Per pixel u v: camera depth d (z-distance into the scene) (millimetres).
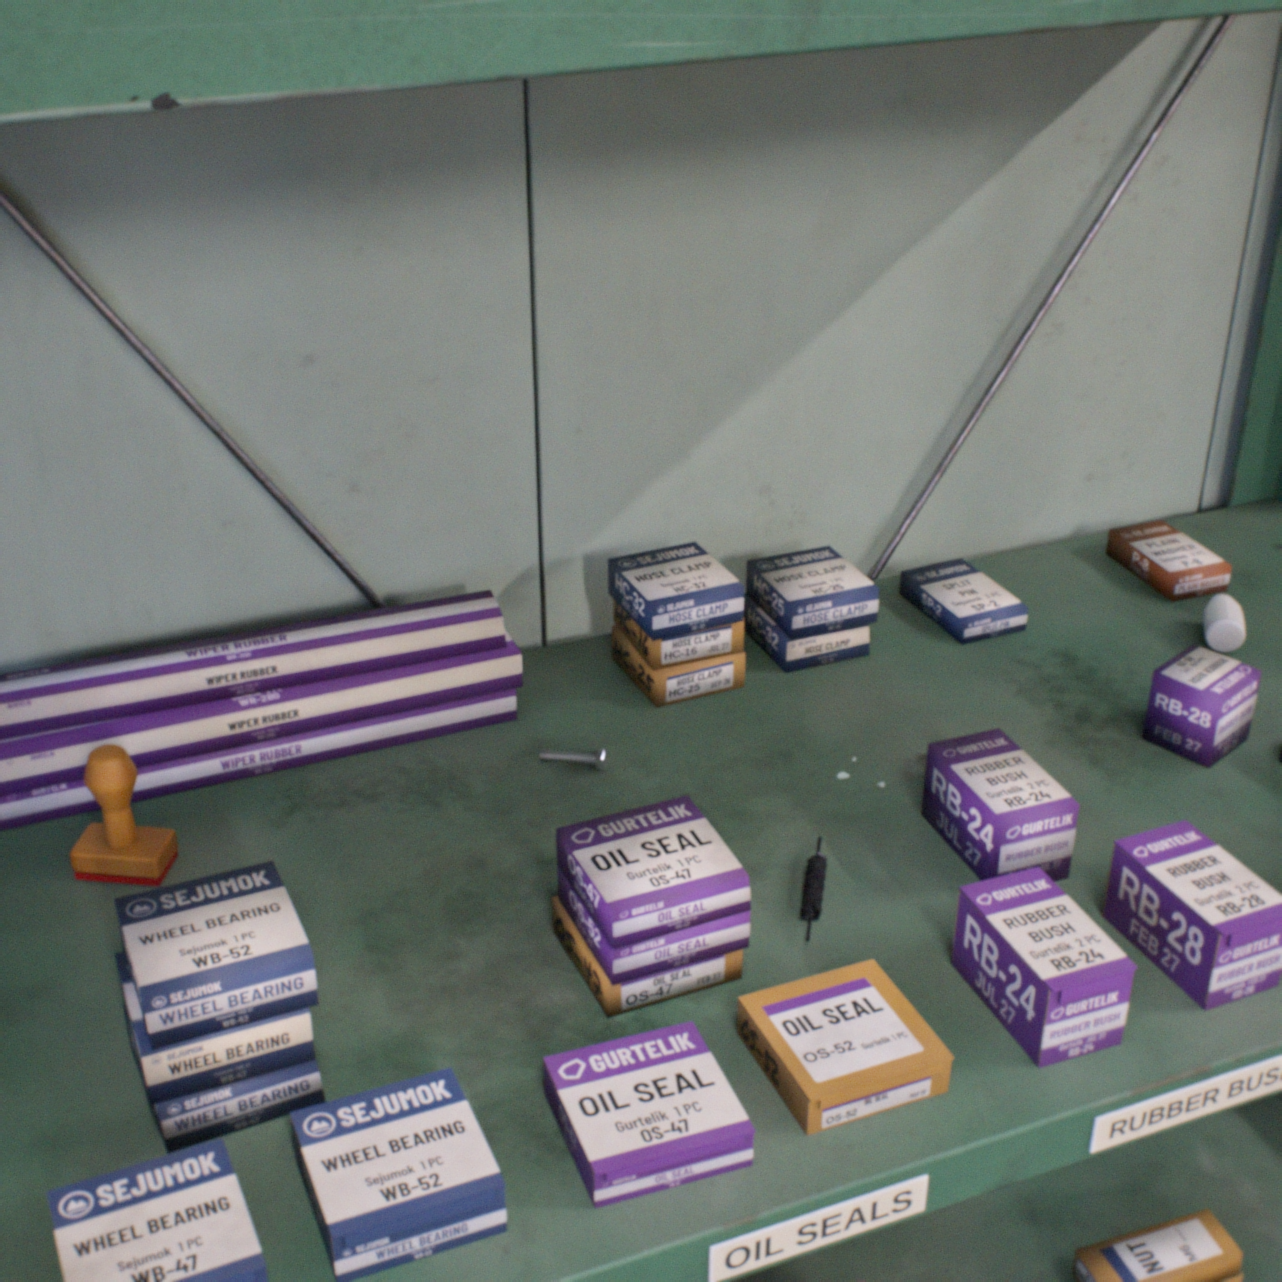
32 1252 611
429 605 893
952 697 933
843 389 1003
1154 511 1141
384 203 850
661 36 409
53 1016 717
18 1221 623
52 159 783
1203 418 1120
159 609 904
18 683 827
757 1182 637
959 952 734
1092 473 1105
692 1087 653
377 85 389
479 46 394
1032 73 955
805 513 1034
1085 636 990
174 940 642
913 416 1031
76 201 795
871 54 912
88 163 789
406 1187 604
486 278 888
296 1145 634
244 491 891
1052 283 1025
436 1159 615
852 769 873
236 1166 645
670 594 902
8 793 820
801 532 1039
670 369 953
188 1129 650
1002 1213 1178
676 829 732
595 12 401
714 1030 708
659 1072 660
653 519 994
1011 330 1029
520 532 965
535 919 771
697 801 850
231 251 832
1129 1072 686
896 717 916
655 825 735
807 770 873
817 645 956
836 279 967
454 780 866
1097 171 1001
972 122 954
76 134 782
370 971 741
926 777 826
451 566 958
